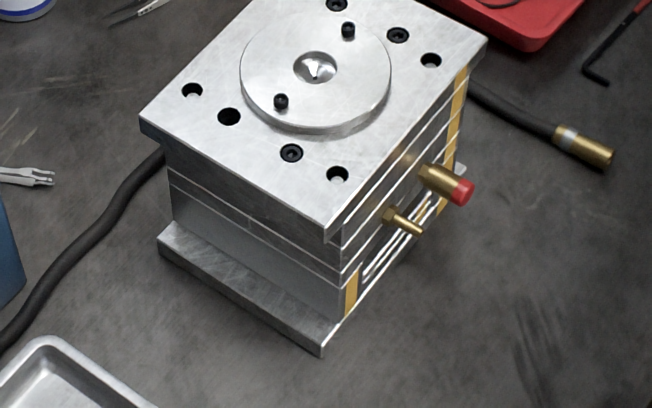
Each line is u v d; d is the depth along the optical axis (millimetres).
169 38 1158
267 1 948
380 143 866
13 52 1159
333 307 940
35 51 1158
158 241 1009
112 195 1060
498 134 1074
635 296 976
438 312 978
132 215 1047
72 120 1109
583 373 941
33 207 1057
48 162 1083
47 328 989
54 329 988
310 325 955
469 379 944
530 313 973
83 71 1141
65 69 1143
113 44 1158
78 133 1100
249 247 963
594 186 1038
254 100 884
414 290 990
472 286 990
